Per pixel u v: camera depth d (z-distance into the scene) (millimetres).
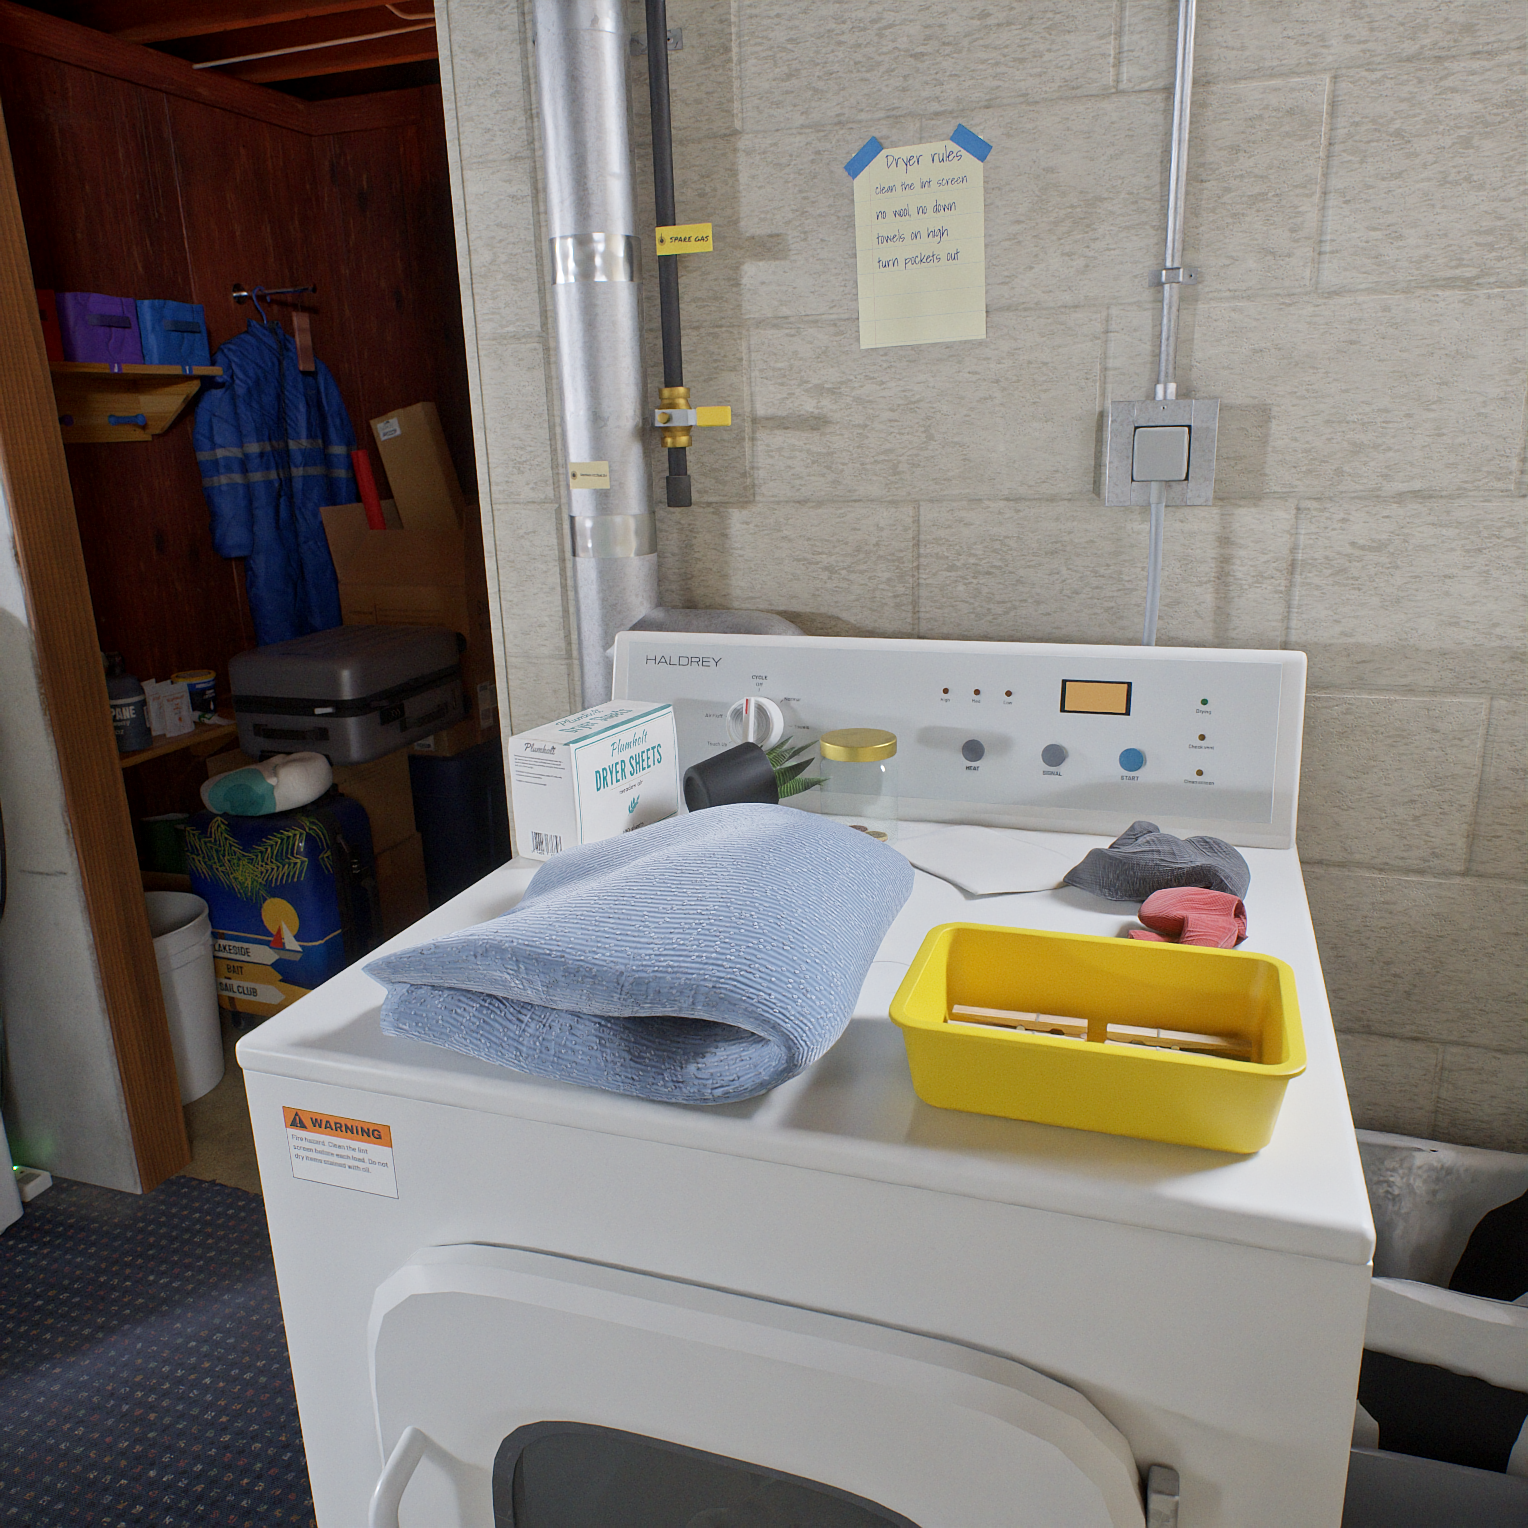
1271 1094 628
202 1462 1603
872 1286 699
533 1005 756
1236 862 965
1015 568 1383
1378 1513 1142
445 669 3029
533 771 1094
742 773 1135
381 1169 801
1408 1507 1132
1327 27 1155
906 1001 703
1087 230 1267
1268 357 1244
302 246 3568
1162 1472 661
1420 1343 1126
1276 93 1181
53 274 2808
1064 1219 647
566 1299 735
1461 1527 1122
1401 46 1140
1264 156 1199
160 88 3035
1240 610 1317
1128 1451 657
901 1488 685
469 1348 768
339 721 2723
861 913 785
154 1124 2179
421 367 3667
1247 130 1197
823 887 779
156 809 3186
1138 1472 664
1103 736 1135
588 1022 736
